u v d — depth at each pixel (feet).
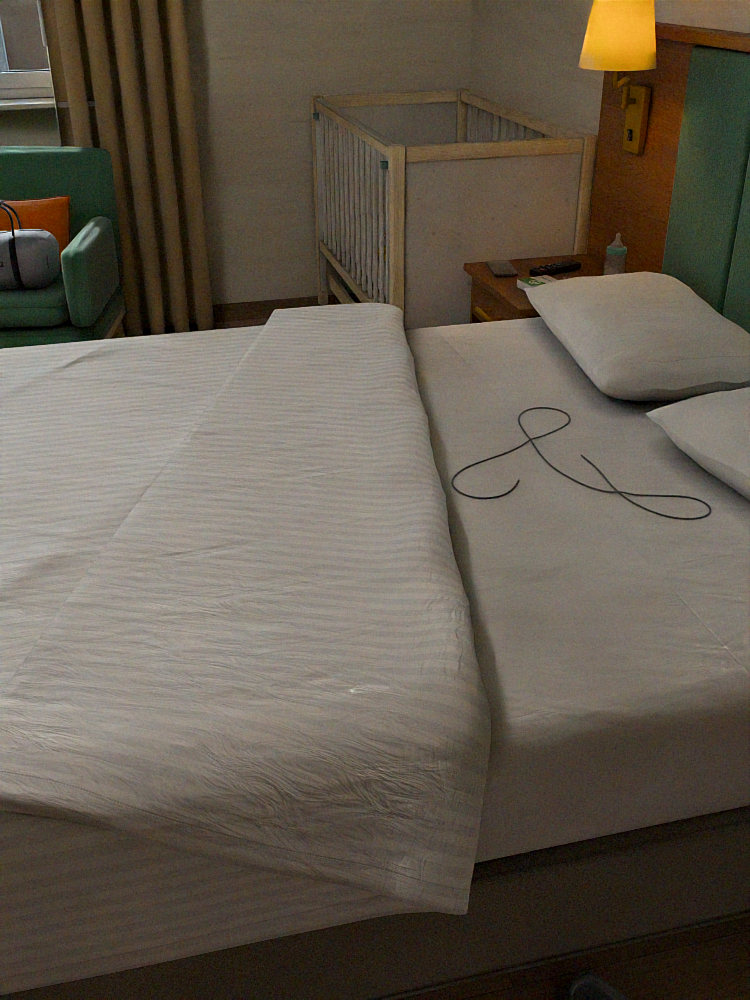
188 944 3.899
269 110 12.898
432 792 3.721
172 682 3.926
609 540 5.272
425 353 7.735
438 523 4.915
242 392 6.508
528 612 4.713
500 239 10.110
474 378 7.264
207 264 12.947
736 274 7.673
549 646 4.488
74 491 5.576
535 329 8.211
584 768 4.187
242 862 3.593
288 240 13.752
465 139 13.460
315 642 4.151
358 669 3.986
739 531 5.334
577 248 10.319
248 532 4.943
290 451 5.736
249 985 4.321
